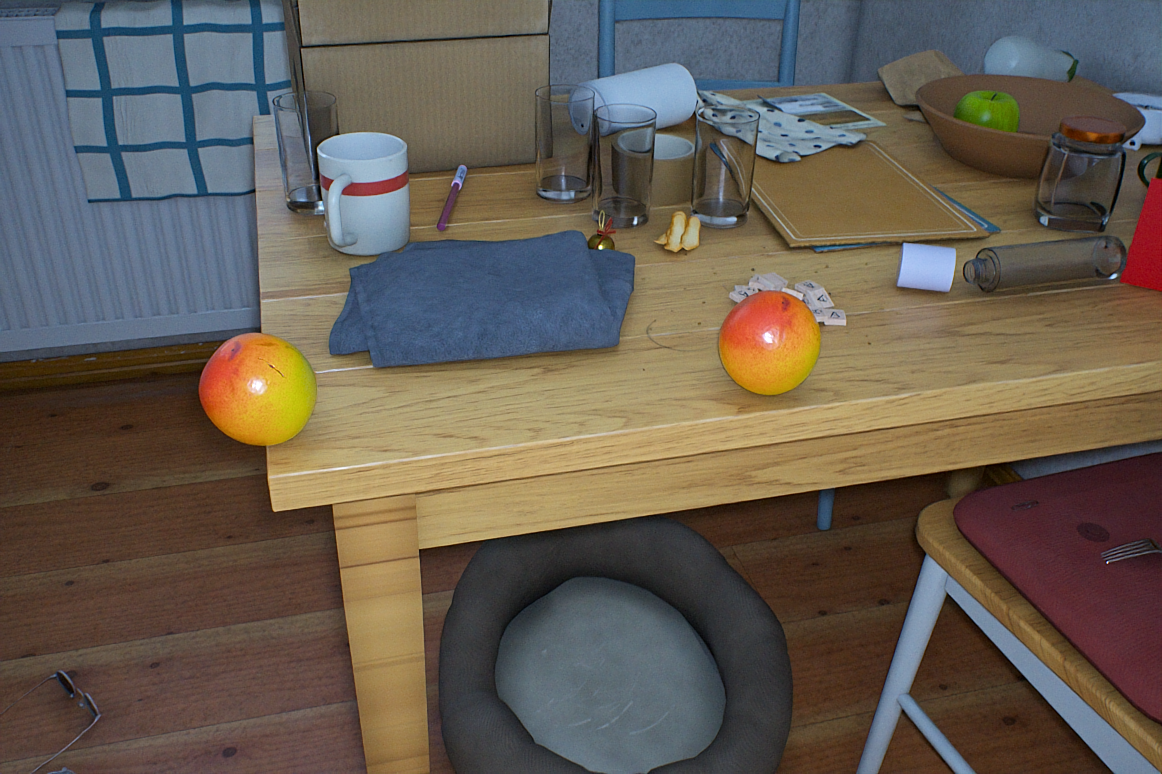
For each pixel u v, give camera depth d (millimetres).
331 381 836
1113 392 898
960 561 1114
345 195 996
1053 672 1039
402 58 1154
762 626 1455
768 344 784
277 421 726
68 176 1948
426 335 855
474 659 1469
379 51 1143
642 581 1667
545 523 882
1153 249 992
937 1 2011
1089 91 1350
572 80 2197
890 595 1744
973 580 1093
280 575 1750
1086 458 1761
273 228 1083
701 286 994
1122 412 992
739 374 807
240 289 2137
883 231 1090
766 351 785
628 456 800
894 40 2165
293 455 751
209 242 2070
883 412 843
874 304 971
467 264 945
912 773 1446
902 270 975
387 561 835
